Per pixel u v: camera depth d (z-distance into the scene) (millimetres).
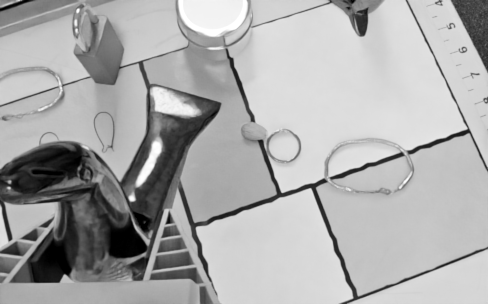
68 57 393
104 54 354
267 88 387
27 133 375
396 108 383
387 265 352
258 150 373
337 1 402
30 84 387
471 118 384
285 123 379
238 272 350
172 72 389
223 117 380
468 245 356
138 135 375
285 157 372
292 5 408
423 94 387
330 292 347
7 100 383
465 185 368
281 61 393
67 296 70
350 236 357
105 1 402
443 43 400
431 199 365
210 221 359
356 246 355
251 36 398
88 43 343
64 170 95
